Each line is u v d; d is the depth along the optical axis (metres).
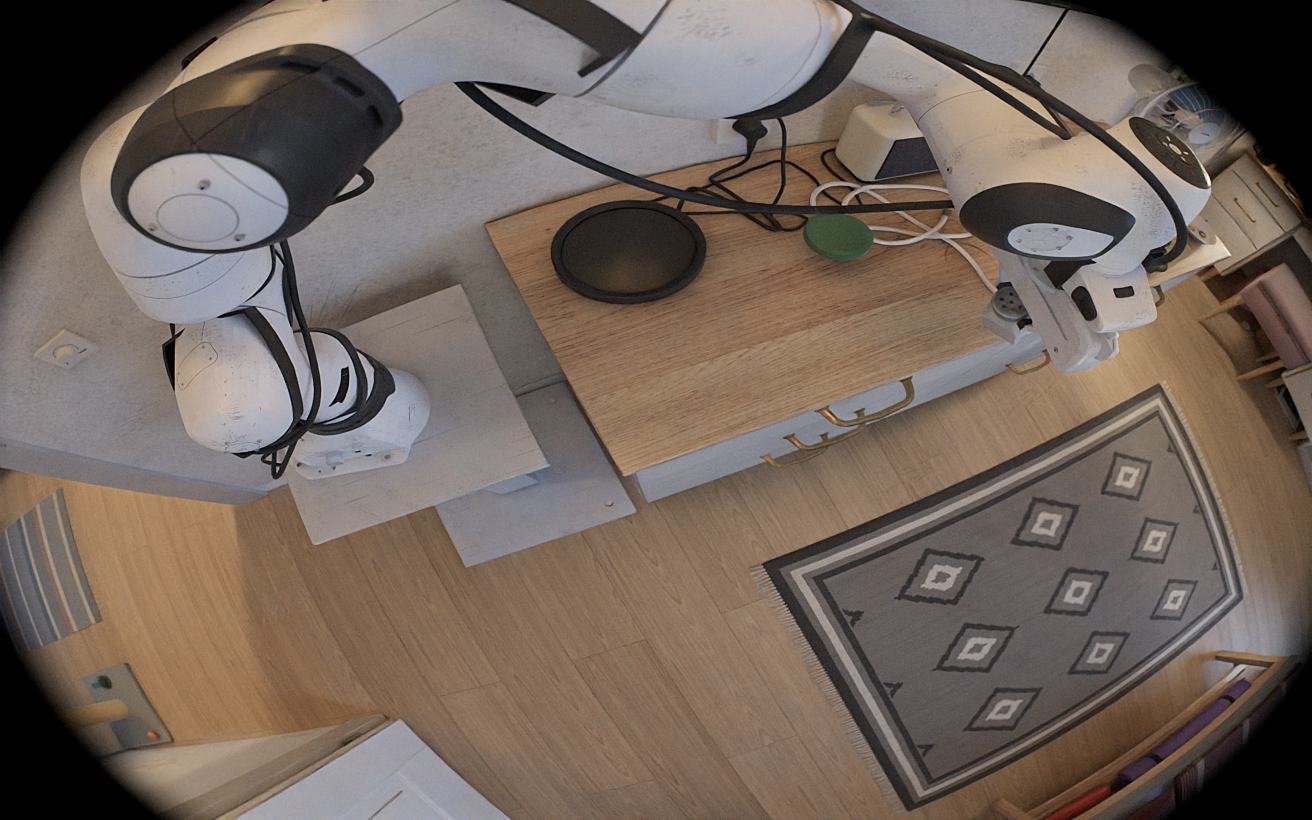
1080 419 1.593
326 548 1.496
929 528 1.513
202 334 0.378
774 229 0.745
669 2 0.141
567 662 1.435
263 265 0.334
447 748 1.364
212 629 1.424
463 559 1.484
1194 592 1.446
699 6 0.143
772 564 1.493
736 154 0.790
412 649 1.435
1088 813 0.961
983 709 1.383
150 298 0.271
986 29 0.531
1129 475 1.546
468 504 1.518
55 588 1.413
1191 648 1.400
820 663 1.431
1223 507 1.521
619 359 0.709
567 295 0.729
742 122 0.677
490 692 1.410
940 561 1.492
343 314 0.847
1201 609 1.429
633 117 0.631
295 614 1.448
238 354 0.386
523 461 0.747
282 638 1.428
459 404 0.764
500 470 0.744
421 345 0.784
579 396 0.698
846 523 1.523
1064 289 0.381
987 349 0.817
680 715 1.401
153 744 1.289
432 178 0.619
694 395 0.699
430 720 1.384
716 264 0.740
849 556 1.497
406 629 1.448
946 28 0.529
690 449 0.684
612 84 0.181
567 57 0.161
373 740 1.171
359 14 0.125
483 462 0.746
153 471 1.038
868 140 0.668
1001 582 1.475
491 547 1.492
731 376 0.705
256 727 1.348
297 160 0.151
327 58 0.127
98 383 0.652
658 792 1.340
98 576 1.444
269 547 1.493
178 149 0.122
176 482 1.136
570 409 1.578
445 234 0.754
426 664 1.425
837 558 1.496
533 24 0.141
